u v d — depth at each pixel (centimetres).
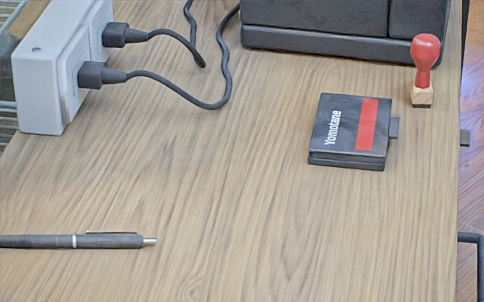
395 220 87.6
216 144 96.6
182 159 94.7
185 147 96.2
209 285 80.9
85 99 102.9
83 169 93.3
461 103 292.3
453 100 103.1
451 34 114.2
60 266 82.6
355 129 95.8
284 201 89.7
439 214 88.3
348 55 108.7
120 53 110.4
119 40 103.6
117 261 83.2
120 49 111.1
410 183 91.8
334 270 82.4
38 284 80.8
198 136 97.7
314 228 86.7
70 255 83.7
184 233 86.1
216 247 84.7
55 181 91.8
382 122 96.7
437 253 84.1
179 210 88.6
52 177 92.3
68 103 96.3
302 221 87.5
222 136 97.7
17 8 115.8
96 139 97.2
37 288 80.5
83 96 100.5
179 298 79.7
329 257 83.7
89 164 93.9
